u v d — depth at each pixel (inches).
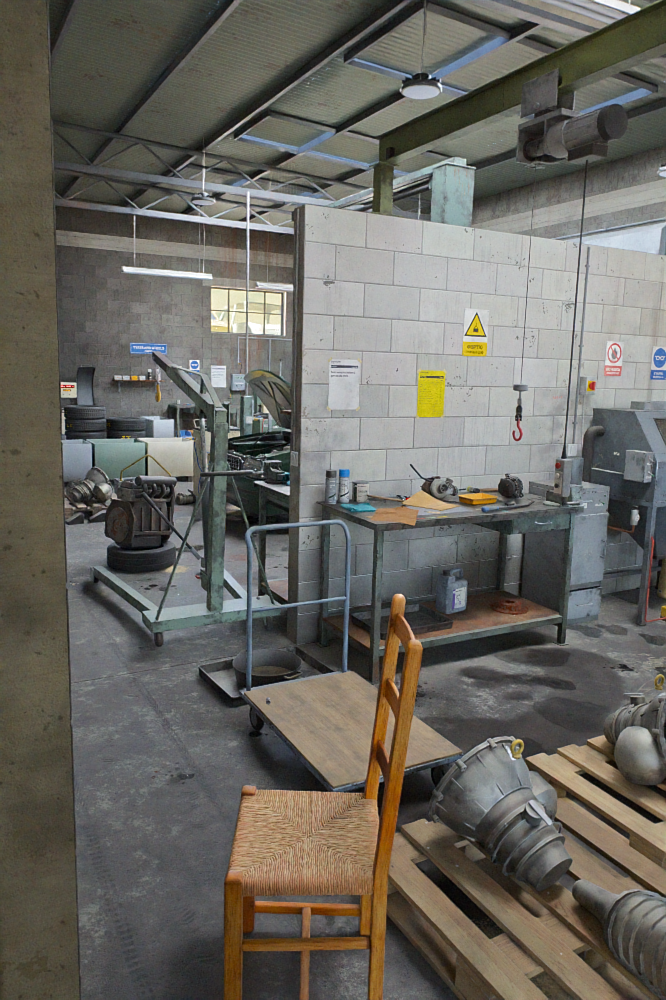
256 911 89.50
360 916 89.14
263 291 606.11
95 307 542.09
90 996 80.25
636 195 355.18
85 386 545.74
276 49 268.30
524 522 175.53
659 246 325.76
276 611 190.62
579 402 214.78
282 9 238.06
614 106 117.21
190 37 262.68
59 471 38.95
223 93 312.35
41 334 37.50
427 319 185.79
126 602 211.53
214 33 258.00
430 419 190.99
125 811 113.38
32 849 41.43
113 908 93.23
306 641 183.85
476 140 350.06
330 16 241.50
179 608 185.47
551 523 177.89
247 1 234.92
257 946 73.39
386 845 71.80
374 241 175.36
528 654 181.02
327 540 178.47
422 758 116.61
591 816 113.96
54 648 40.26
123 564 240.88
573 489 176.73
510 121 322.22
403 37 252.95
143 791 118.78
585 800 110.21
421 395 188.36
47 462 38.60
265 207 496.03
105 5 243.26
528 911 93.51
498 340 197.37
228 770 125.62
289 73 287.68
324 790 120.49
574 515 183.01
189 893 96.24
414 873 92.70
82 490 324.19
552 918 86.93
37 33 35.35
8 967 41.84
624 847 98.97
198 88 309.64
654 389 229.00
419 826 102.26
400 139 169.83
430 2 225.96
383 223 175.73
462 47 257.52
